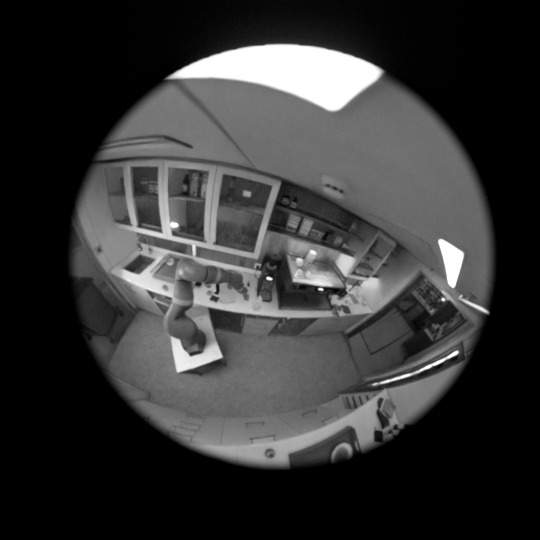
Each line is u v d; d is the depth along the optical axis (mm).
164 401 431
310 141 125
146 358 682
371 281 1878
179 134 141
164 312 1097
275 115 82
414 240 365
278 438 292
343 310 1527
